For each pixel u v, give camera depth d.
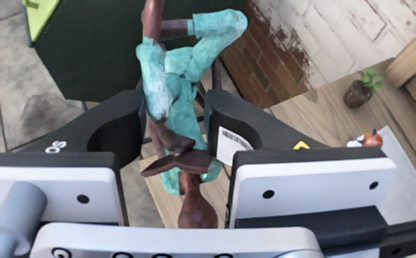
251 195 0.066
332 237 0.066
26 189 0.056
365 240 0.070
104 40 0.609
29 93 1.388
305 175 0.065
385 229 0.069
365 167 0.068
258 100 1.369
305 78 0.977
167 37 0.142
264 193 0.066
